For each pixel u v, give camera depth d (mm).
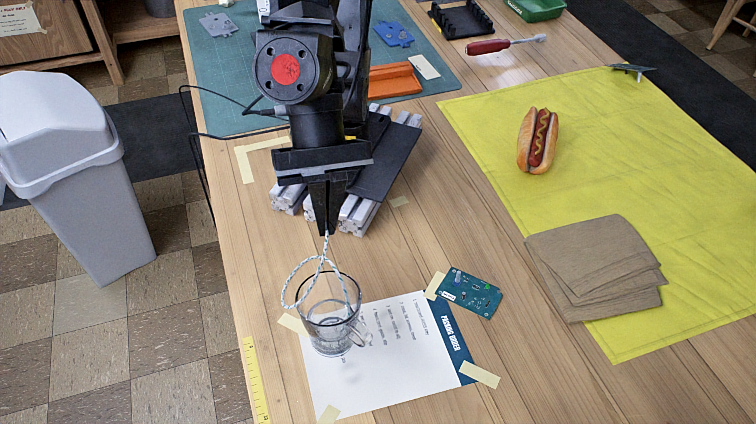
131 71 2745
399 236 857
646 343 733
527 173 952
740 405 677
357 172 871
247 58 1188
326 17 525
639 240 832
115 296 1850
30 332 1756
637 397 684
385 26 1270
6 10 2295
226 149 992
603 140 1013
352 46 774
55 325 1774
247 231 862
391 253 834
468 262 824
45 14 2356
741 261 826
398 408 673
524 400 681
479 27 1266
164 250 1983
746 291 789
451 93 1110
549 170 958
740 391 689
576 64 1183
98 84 2669
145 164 2282
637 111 1072
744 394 687
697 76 2737
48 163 1459
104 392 1623
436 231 864
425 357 718
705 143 1009
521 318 759
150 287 1875
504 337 739
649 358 719
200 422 1566
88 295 1852
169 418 1573
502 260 827
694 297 782
